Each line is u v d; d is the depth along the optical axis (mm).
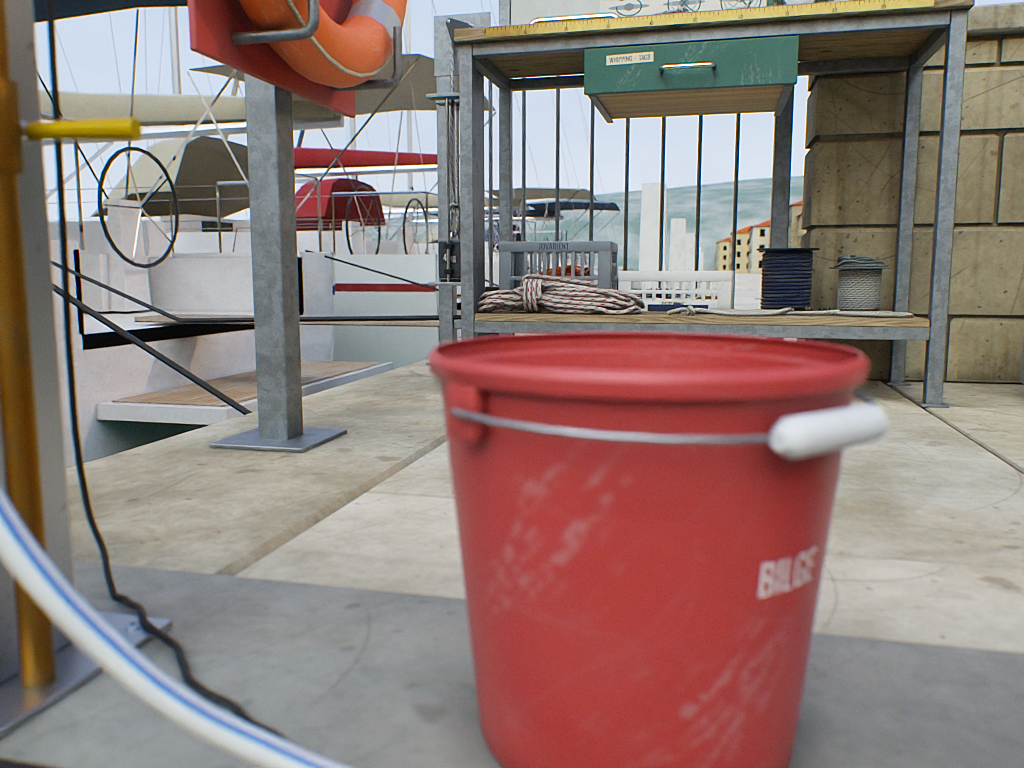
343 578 839
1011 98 2187
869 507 1087
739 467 416
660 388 396
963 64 1796
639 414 407
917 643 680
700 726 447
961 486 1193
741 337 621
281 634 698
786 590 450
